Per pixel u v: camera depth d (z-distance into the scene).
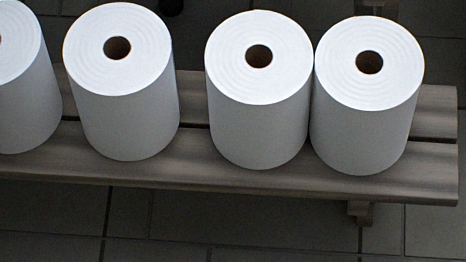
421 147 2.209
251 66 2.082
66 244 2.596
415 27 2.866
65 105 2.261
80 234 2.608
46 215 2.630
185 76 2.290
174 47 2.771
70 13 2.895
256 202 2.641
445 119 2.237
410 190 2.165
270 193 2.191
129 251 2.586
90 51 2.020
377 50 2.014
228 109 2.014
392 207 2.632
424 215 2.621
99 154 2.208
